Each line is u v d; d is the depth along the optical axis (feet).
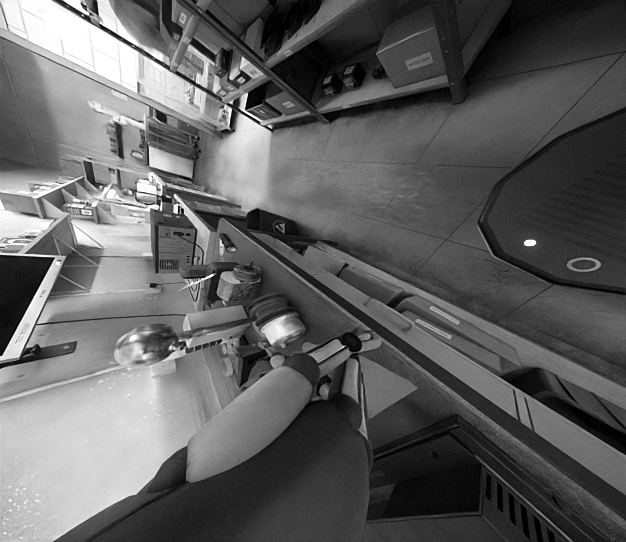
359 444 0.220
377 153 3.456
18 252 2.443
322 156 4.483
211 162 11.165
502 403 0.848
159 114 12.569
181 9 2.539
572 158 1.443
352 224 3.936
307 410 0.230
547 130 2.021
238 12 3.150
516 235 1.677
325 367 0.309
